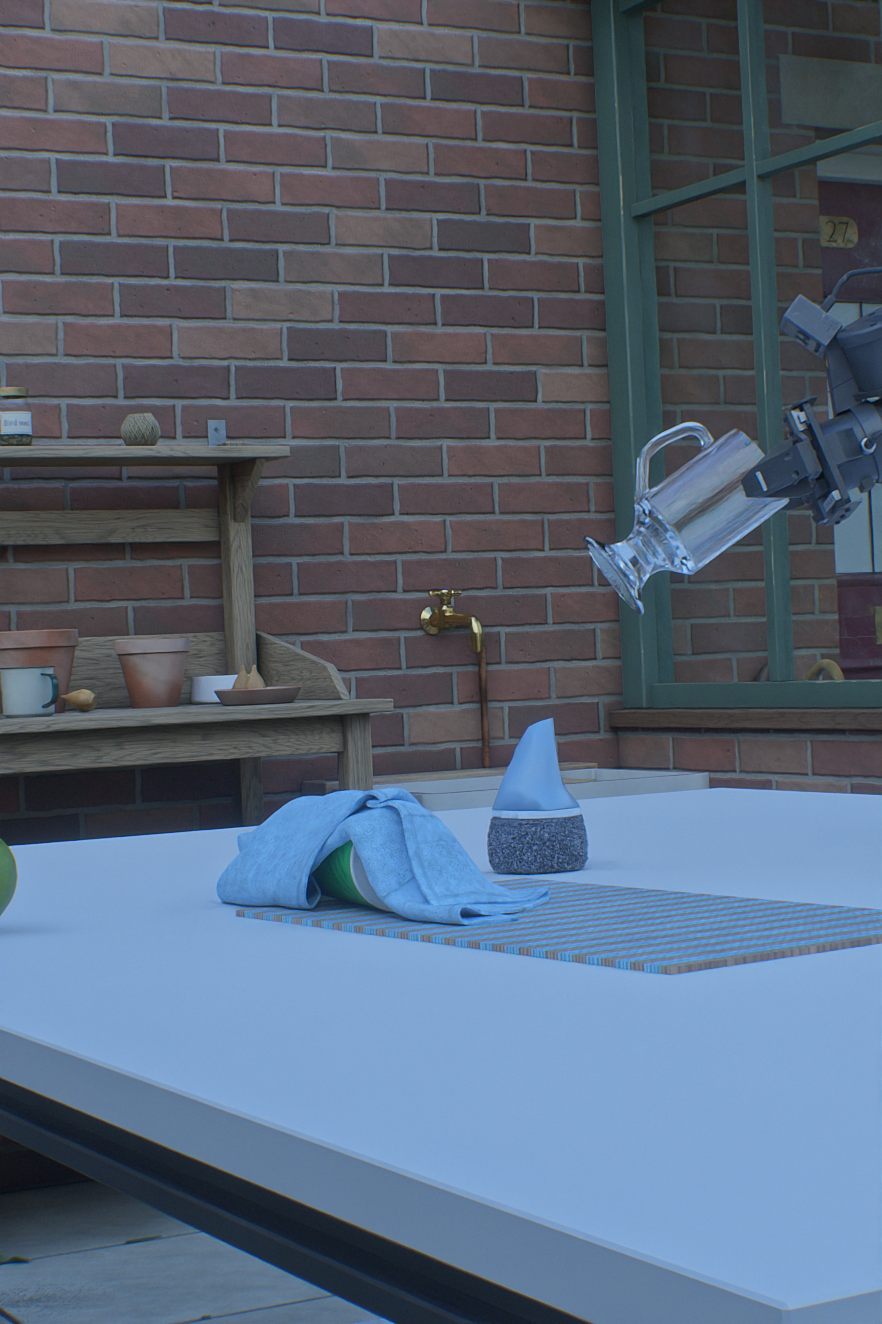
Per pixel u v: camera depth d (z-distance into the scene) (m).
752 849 1.953
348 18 4.640
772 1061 0.972
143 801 4.413
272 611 4.544
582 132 4.892
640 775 4.568
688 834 2.134
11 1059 1.152
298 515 4.573
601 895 1.609
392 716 4.662
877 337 1.805
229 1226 0.954
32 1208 4.136
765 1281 0.638
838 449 1.798
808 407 1.801
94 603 4.374
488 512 4.772
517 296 4.812
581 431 4.879
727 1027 1.063
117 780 4.390
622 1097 0.910
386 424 4.666
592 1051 1.016
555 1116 0.879
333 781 4.503
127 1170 1.052
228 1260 3.719
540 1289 0.723
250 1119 0.907
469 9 4.770
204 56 4.495
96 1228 3.968
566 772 4.686
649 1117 0.869
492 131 4.790
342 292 4.625
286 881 1.597
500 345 4.791
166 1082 0.987
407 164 4.697
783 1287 0.632
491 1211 0.747
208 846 2.248
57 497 4.343
